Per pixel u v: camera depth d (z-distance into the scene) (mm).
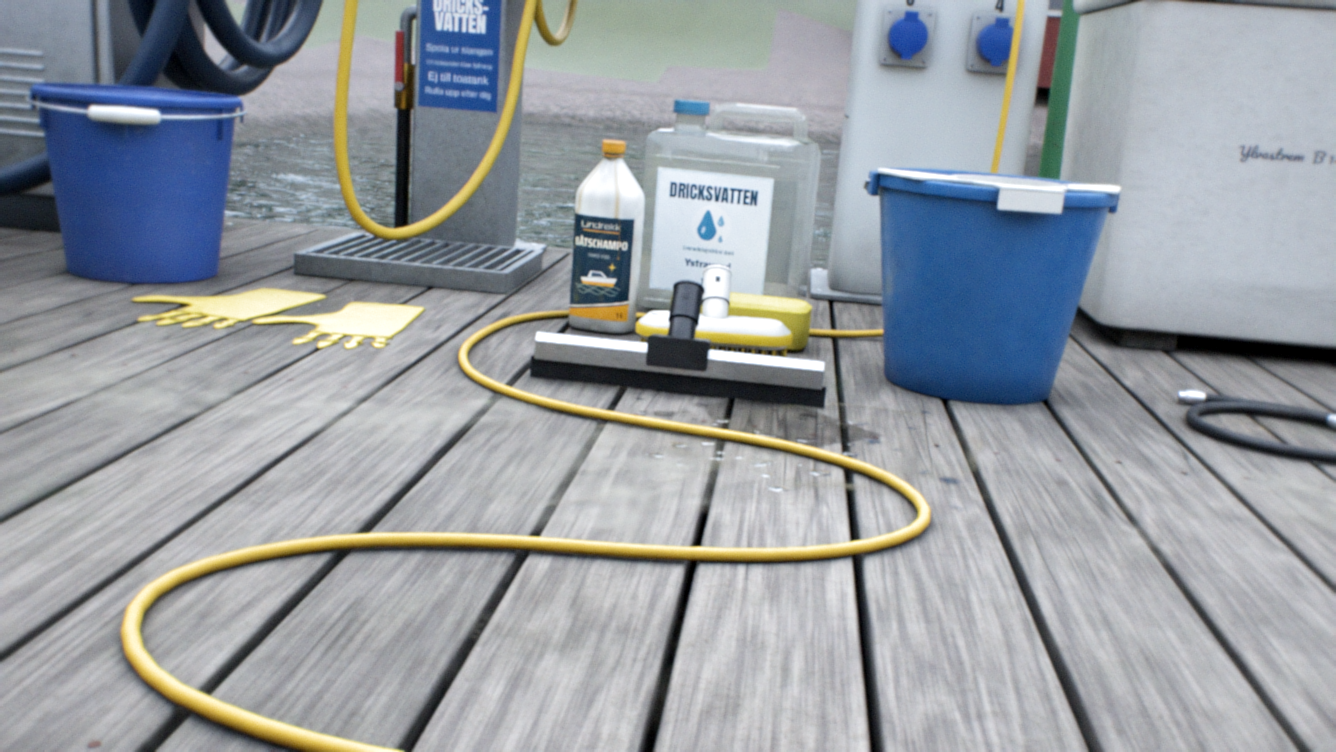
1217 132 1841
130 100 1743
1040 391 1544
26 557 875
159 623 792
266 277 1997
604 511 1056
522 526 1008
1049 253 1458
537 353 1472
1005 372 1507
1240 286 1893
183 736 670
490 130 2238
